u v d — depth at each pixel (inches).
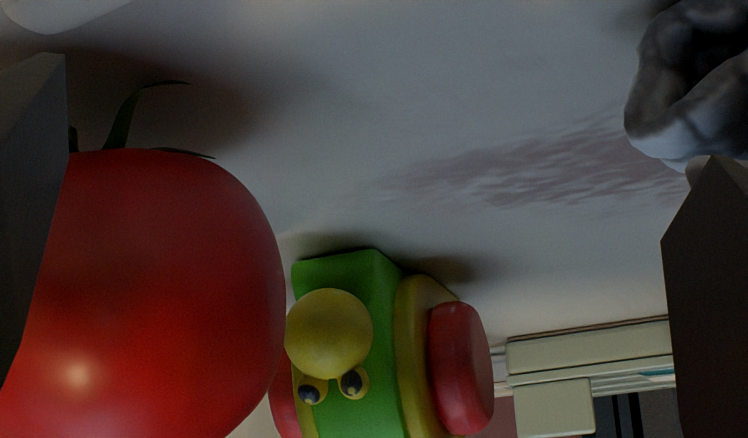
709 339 2.72
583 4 6.06
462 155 8.47
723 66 5.64
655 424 136.82
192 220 6.07
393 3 5.91
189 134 7.64
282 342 6.60
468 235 10.87
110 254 5.65
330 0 5.83
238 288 6.15
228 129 7.60
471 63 6.76
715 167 2.83
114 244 5.68
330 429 11.03
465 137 8.07
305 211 9.69
